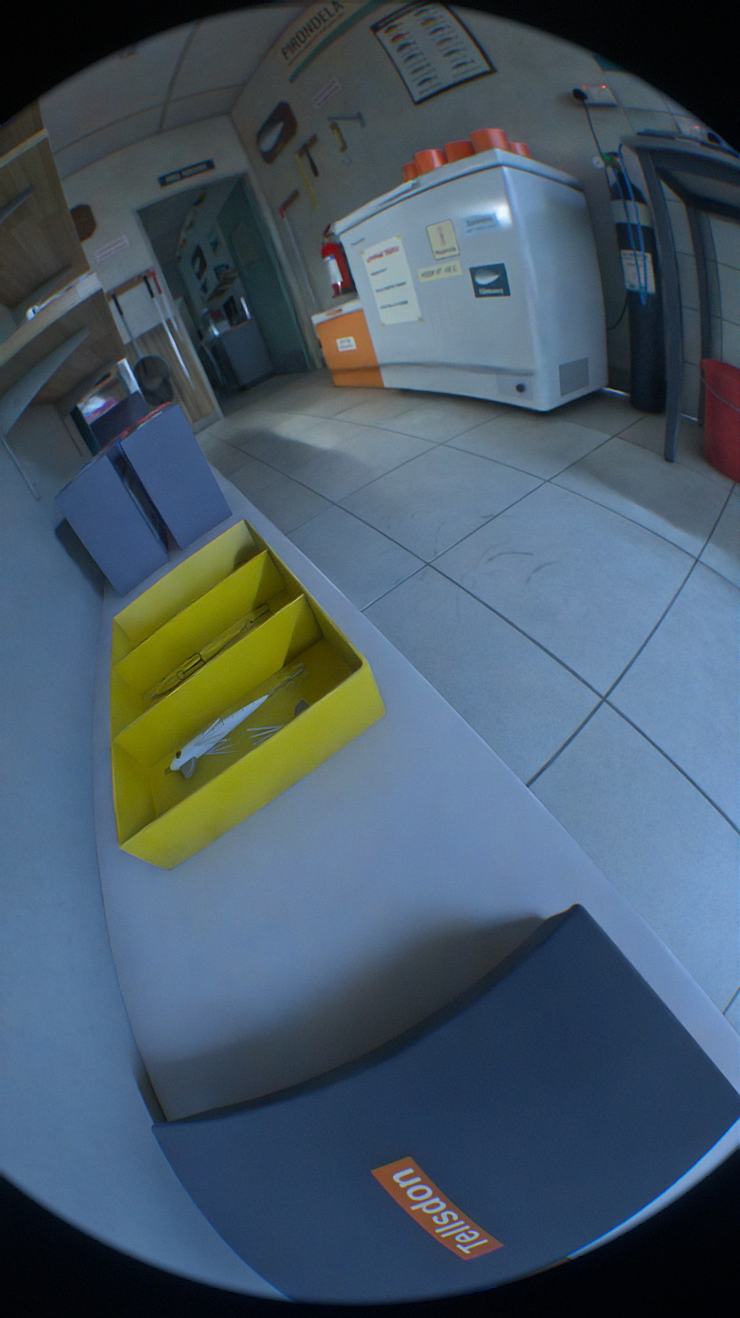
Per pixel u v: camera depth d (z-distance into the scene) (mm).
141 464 397
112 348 518
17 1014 69
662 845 288
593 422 909
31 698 234
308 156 1089
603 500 664
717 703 343
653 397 827
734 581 429
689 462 664
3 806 151
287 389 2667
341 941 150
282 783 205
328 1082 78
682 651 410
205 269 3582
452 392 1226
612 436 829
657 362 733
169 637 297
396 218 792
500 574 621
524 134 423
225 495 571
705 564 476
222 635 321
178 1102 97
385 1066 78
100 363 568
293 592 305
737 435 487
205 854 199
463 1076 70
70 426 675
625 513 619
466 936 136
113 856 212
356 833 184
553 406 929
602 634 481
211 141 1104
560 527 650
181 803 173
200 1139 59
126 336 1964
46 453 465
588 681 447
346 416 1523
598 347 884
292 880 177
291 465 1294
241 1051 119
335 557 805
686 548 512
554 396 910
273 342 3240
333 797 201
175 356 2280
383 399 1556
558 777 389
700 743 329
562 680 462
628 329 823
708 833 265
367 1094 72
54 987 105
